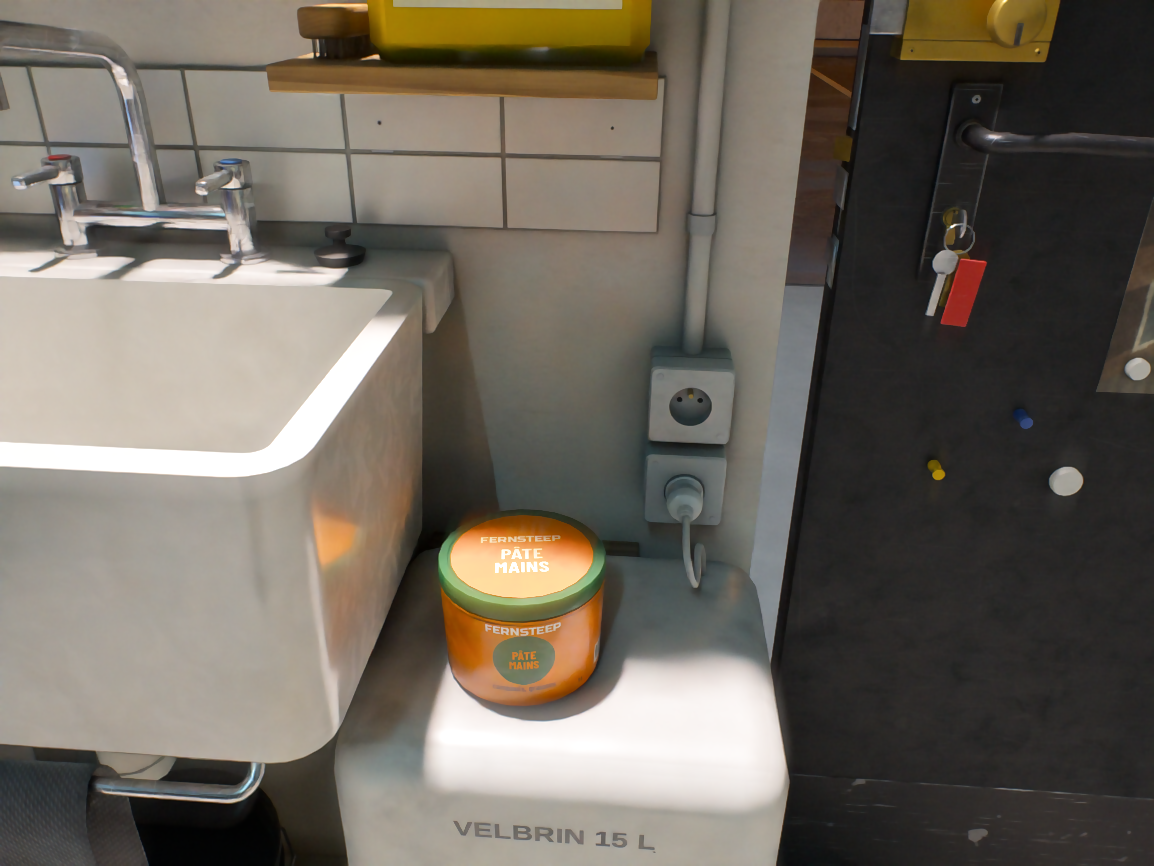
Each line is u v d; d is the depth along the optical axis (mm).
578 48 602
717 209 789
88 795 660
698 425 828
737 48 729
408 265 777
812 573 971
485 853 703
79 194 773
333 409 523
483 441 914
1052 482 892
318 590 521
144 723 554
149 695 541
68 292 744
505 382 882
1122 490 897
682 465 848
